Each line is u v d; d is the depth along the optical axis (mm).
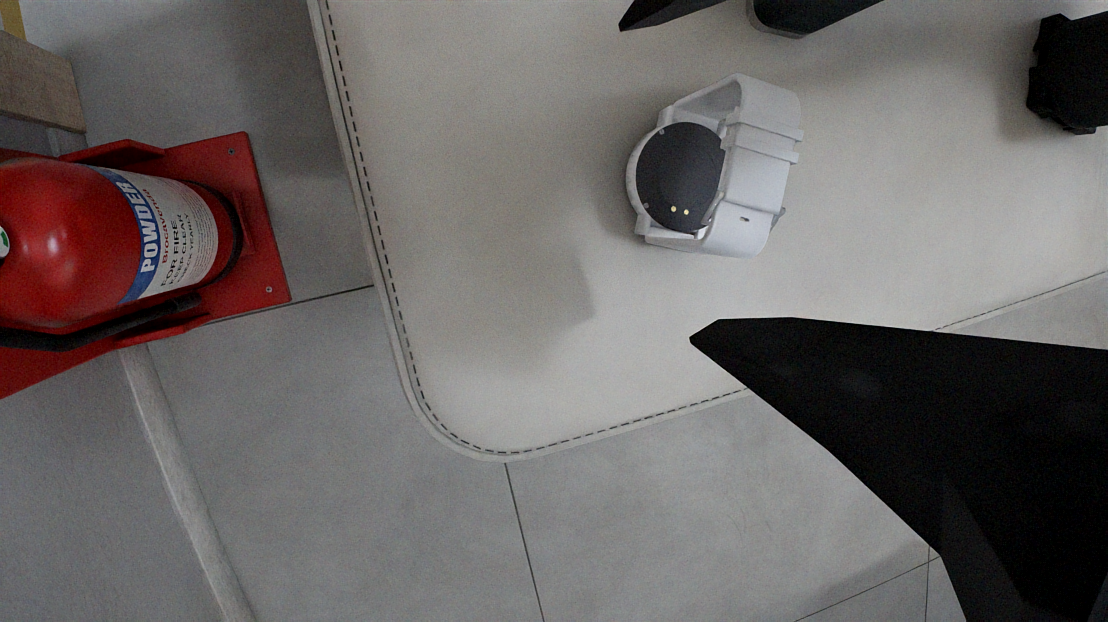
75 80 686
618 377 257
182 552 731
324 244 800
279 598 875
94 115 700
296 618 887
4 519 439
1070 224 305
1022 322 1130
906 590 1191
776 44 239
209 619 748
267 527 851
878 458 80
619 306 248
